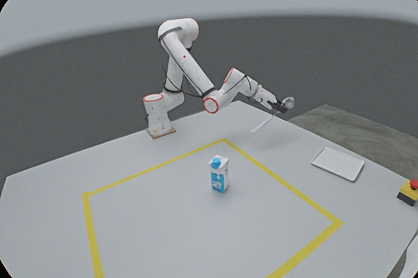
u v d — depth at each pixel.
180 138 1.213
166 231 0.691
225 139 1.166
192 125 1.343
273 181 0.858
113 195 0.851
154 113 1.183
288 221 0.688
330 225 0.656
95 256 0.617
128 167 1.010
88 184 0.918
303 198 0.767
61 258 0.607
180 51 0.918
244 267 0.569
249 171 0.922
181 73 1.174
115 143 1.218
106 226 0.718
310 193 0.785
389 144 2.313
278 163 0.954
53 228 0.711
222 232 0.674
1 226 0.704
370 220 0.650
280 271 0.549
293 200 0.764
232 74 0.935
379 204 0.700
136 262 0.599
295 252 0.592
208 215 0.736
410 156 2.084
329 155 0.962
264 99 0.962
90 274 0.565
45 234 0.687
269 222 0.692
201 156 1.044
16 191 0.892
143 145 1.176
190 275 0.560
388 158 2.100
